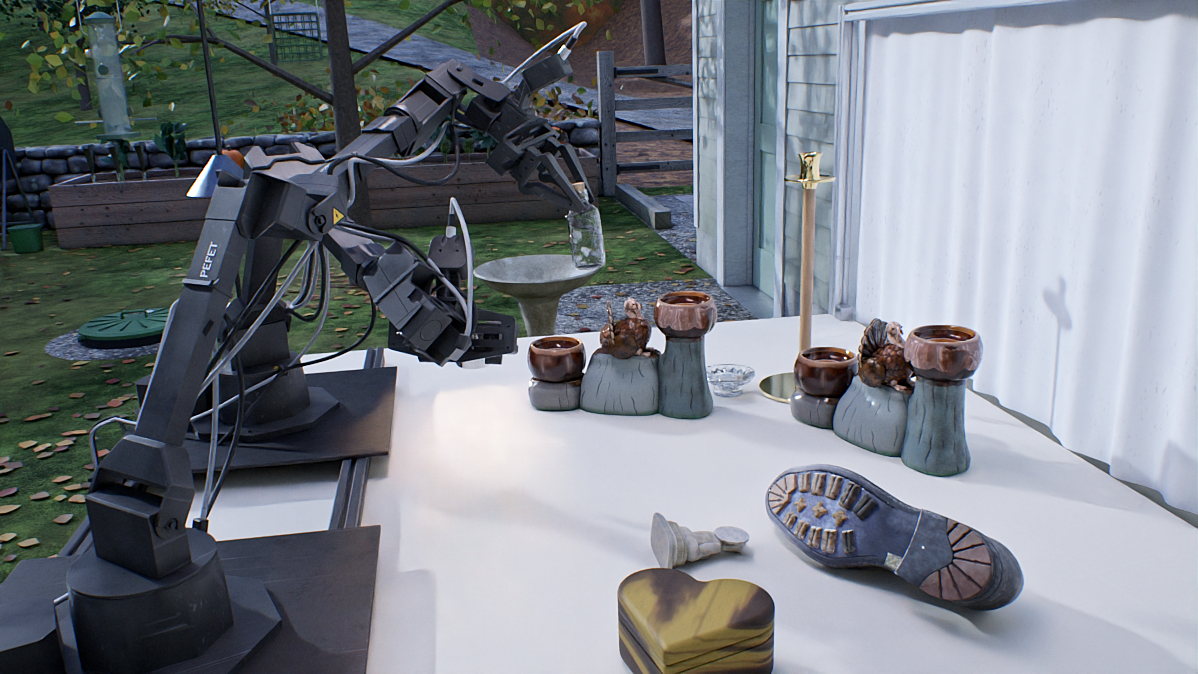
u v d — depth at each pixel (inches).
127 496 32.98
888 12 64.12
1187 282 42.64
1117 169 46.12
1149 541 41.16
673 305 55.34
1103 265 47.50
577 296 215.86
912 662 33.76
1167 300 43.95
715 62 212.76
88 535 42.93
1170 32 41.88
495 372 67.13
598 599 38.52
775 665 33.92
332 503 47.95
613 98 358.89
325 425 54.41
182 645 32.27
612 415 58.22
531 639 36.04
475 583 40.07
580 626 36.74
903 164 67.93
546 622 37.09
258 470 52.25
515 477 50.11
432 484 49.67
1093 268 47.93
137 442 32.96
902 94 67.06
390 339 44.29
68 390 165.08
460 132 353.07
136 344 188.92
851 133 73.50
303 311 212.49
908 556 36.52
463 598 38.98
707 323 55.53
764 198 207.92
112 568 32.89
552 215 320.72
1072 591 37.68
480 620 37.39
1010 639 34.82
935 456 48.09
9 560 106.67
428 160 343.68
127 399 159.28
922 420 48.47
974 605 35.43
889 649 34.55
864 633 35.56
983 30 56.78
